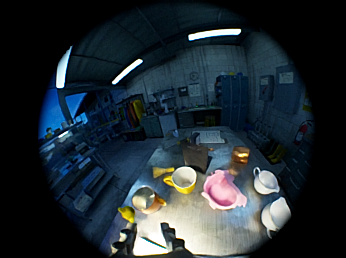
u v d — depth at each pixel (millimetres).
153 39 889
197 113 2536
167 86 2260
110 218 538
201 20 489
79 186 908
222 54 1336
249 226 84
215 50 1320
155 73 2065
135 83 2336
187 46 1409
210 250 67
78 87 800
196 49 1433
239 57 1214
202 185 280
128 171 1469
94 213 513
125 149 2423
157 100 2497
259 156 1072
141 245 84
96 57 609
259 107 1389
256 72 1061
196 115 2581
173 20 491
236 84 1436
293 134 493
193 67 1785
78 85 849
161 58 1779
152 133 2636
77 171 1087
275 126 937
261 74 934
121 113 2643
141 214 192
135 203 188
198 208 199
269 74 712
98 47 450
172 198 251
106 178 1030
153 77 2150
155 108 2761
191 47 1420
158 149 589
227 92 1623
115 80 1587
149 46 1088
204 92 2139
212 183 262
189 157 336
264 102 1112
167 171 362
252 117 1787
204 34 741
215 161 380
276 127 911
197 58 1598
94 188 788
